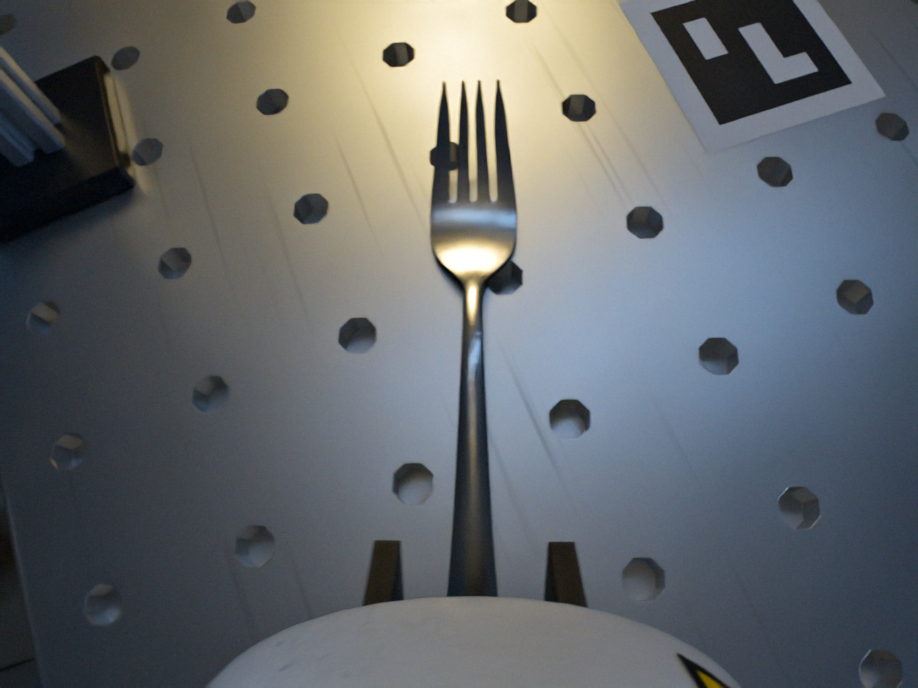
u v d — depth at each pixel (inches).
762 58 9.88
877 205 8.99
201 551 8.10
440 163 9.21
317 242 9.34
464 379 8.20
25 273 9.52
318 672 2.73
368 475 8.28
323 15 10.67
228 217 9.57
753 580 7.59
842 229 8.91
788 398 8.24
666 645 3.00
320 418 8.54
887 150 9.26
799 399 8.22
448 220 9.19
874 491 7.80
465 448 8.00
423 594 7.79
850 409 8.14
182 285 9.27
